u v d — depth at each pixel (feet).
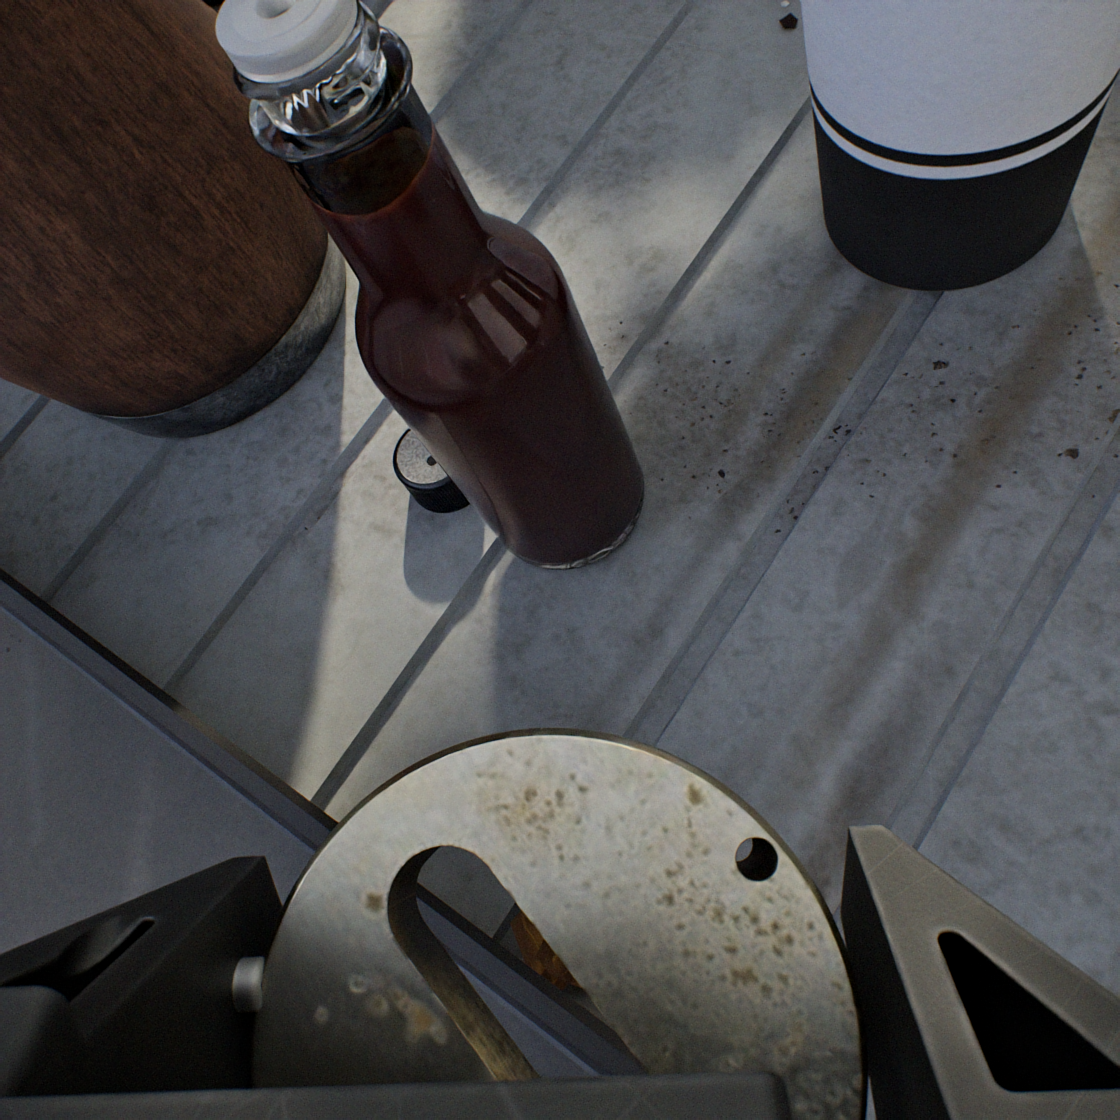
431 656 0.933
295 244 0.977
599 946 0.359
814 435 0.905
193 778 0.921
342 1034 0.359
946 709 0.779
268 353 1.023
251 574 1.015
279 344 1.028
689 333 0.987
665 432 0.949
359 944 0.366
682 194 1.061
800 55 1.096
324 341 1.104
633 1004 0.353
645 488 0.930
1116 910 0.695
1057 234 0.921
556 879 0.365
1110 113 0.958
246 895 0.380
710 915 0.358
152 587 1.041
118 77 0.768
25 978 0.308
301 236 0.986
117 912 0.351
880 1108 0.367
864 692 0.801
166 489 1.090
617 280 1.038
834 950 0.352
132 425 1.070
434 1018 0.357
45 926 0.900
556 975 0.766
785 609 0.847
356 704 0.921
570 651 0.884
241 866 0.390
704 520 0.901
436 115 1.228
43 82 0.727
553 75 1.189
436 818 0.374
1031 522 0.820
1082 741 0.744
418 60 1.268
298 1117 0.217
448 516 0.977
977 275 0.902
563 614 0.901
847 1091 0.341
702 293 1.002
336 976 0.364
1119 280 0.886
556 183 1.129
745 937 0.355
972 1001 0.345
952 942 0.343
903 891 0.357
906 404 0.893
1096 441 0.833
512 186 1.134
